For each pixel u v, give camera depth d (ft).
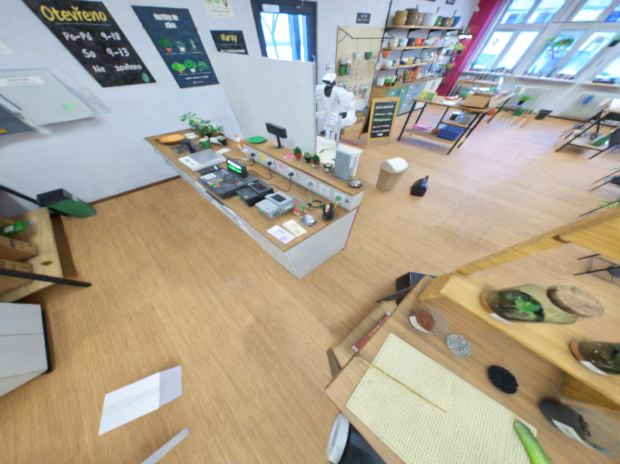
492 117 14.935
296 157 4.049
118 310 4.941
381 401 1.865
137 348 4.355
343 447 2.968
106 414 3.187
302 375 4.035
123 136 7.001
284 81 4.026
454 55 15.646
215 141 5.851
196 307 5.010
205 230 6.944
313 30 8.636
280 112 4.832
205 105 7.939
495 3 13.918
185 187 8.836
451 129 11.432
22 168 6.022
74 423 3.519
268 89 4.513
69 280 4.951
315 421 3.560
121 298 5.162
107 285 5.422
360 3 8.982
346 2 8.568
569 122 15.799
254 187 3.780
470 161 10.847
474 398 1.884
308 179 3.924
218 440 3.386
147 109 6.896
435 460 1.610
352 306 5.059
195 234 6.804
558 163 10.759
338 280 5.586
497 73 16.816
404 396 1.892
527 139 13.179
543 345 1.671
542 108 16.665
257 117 5.678
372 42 10.849
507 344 2.223
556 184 9.251
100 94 5.963
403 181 9.334
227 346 4.396
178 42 6.193
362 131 12.359
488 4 14.139
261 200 3.856
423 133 11.967
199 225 7.119
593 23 12.844
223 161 5.086
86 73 5.524
